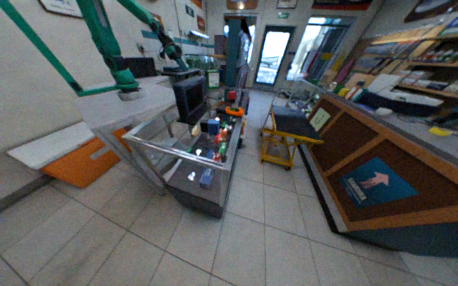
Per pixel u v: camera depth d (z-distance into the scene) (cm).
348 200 77.2
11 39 71.4
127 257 68.0
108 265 64.5
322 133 119.0
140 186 106.5
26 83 80.8
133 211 89.1
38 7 78.0
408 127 60.8
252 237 80.8
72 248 68.7
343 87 112.0
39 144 85.2
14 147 81.4
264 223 88.6
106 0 113.1
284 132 95.0
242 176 123.6
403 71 156.8
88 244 71.0
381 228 56.8
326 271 67.7
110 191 100.2
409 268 69.2
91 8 40.5
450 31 117.0
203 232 81.7
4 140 76.9
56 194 94.0
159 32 46.4
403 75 156.1
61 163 82.6
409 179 51.0
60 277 59.1
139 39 157.3
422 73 137.2
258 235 81.9
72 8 92.6
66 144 87.3
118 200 94.7
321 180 106.3
